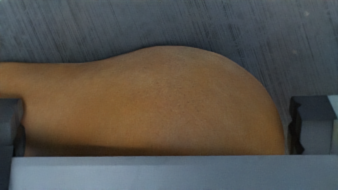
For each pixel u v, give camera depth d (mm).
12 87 220
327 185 142
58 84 209
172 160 152
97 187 142
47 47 248
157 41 235
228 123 184
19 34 249
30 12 244
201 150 180
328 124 187
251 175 145
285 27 221
